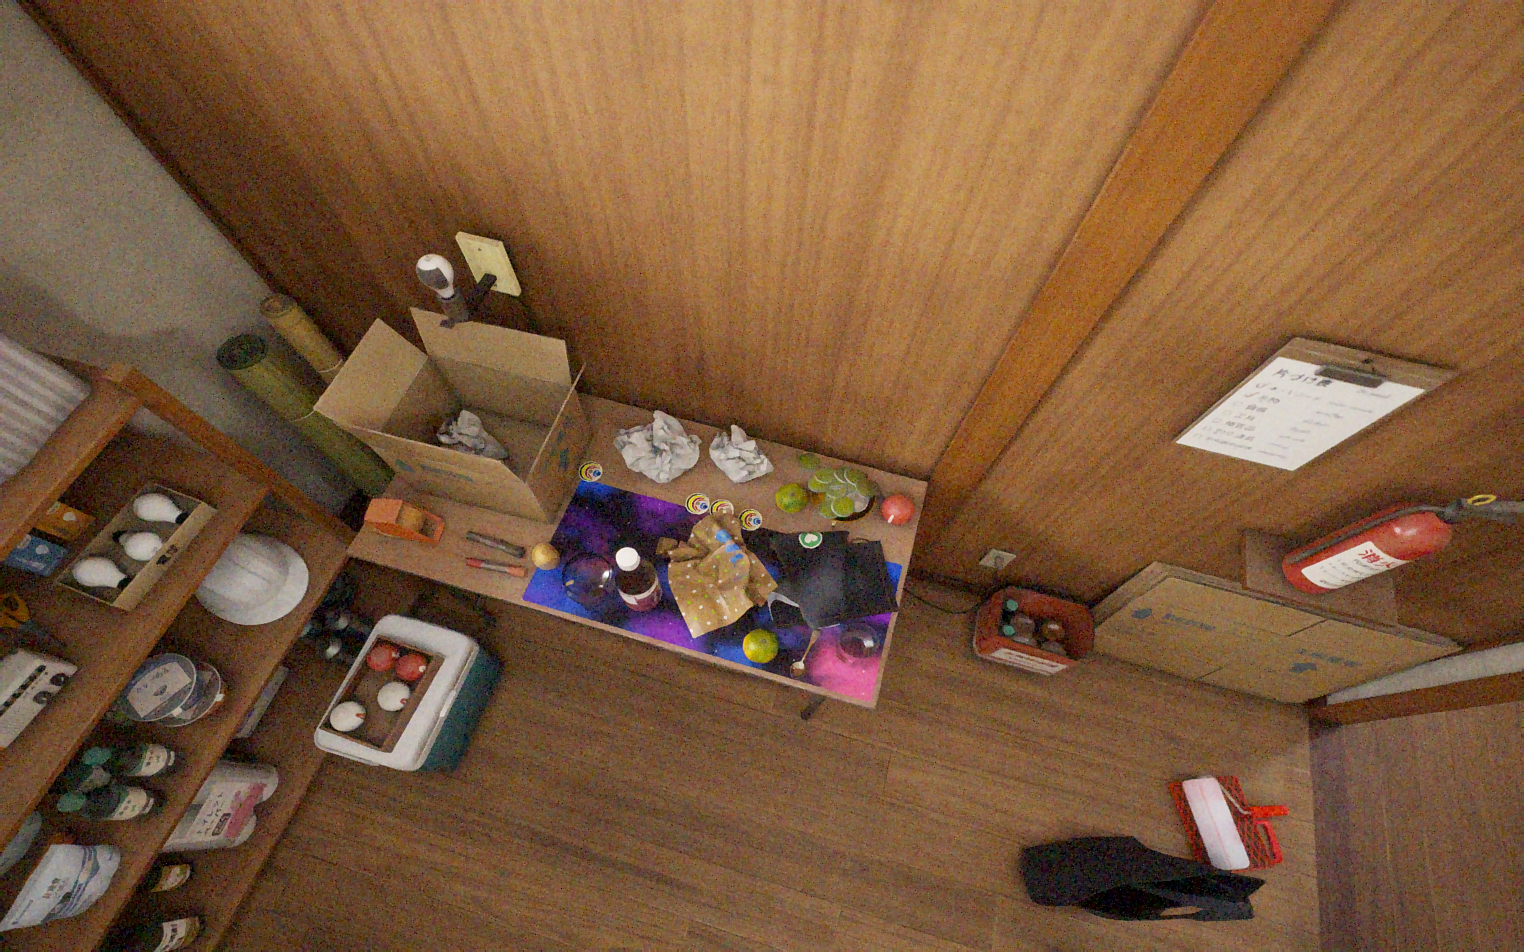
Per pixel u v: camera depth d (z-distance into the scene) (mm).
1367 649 1894
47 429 1156
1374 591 1558
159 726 1660
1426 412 1171
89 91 1369
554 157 1215
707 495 1747
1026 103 905
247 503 1515
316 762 2038
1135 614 2069
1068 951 1951
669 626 1587
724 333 1528
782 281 1330
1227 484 1499
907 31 868
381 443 1455
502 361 1587
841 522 1722
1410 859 2083
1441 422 1181
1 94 1243
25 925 1374
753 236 1248
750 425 1855
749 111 1029
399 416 1585
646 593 1463
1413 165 841
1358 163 856
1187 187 928
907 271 1219
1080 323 1192
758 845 2054
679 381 1759
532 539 1679
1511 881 2063
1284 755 2213
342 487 2417
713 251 1311
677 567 1607
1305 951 1966
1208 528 1672
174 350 1690
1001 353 1336
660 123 1091
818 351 1490
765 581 1608
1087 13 796
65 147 1358
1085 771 2174
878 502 1751
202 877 1896
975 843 2072
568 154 1200
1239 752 2213
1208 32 766
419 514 1620
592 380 1881
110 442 1577
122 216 1492
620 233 1339
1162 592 1931
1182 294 1099
